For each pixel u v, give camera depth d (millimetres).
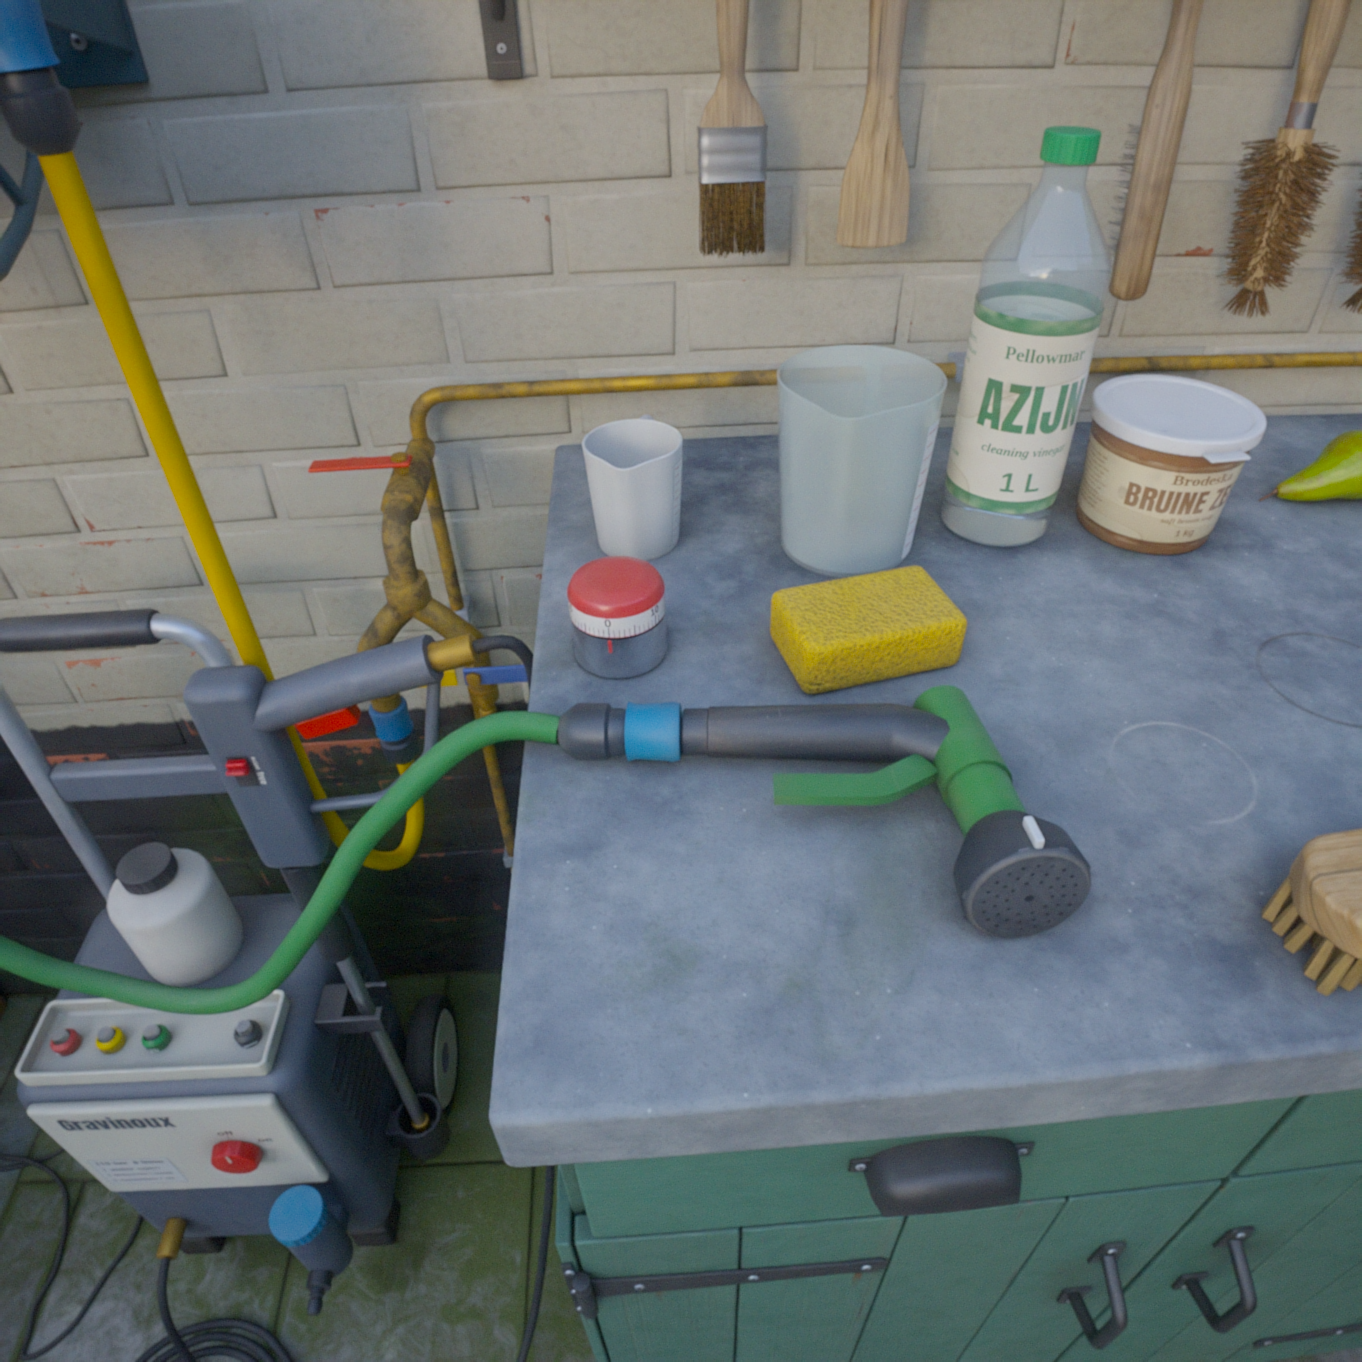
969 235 769
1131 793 506
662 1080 387
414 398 830
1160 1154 512
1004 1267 624
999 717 556
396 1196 1165
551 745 546
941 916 447
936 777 489
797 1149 469
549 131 700
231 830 1182
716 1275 583
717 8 601
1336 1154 538
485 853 1241
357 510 899
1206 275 802
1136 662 593
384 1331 1047
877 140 654
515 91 683
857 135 655
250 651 656
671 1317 644
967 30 673
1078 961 426
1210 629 619
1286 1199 584
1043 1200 549
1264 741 534
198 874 888
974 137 722
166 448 555
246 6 634
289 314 775
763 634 625
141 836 1179
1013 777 517
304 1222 917
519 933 445
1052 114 713
